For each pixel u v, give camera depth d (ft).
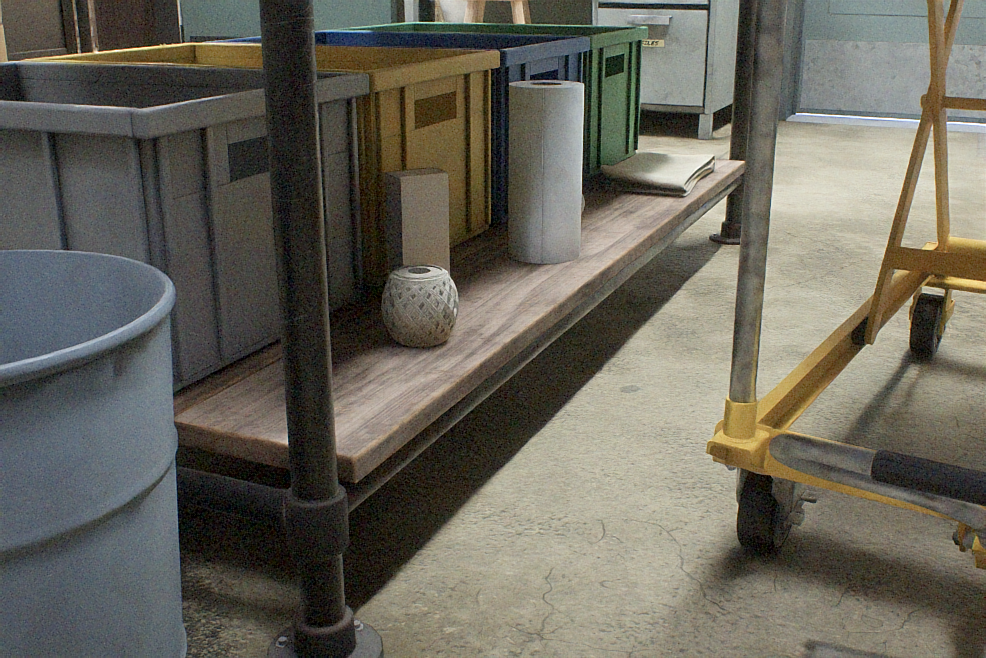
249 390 2.984
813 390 3.410
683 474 3.655
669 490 3.543
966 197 8.121
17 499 1.649
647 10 10.597
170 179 2.765
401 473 3.666
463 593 2.959
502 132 4.732
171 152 2.785
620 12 10.713
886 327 5.151
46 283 2.241
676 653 2.694
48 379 1.627
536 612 2.870
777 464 2.849
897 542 3.211
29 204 2.938
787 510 3.069
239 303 3.139
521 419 4.105
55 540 1.710
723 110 12.494
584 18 12.704
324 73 3.571
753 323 2.689
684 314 5.348
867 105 12.273
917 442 3.894
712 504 3.448
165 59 4.938
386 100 3.782
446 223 3.736
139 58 4.781
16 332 2.268
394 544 3.212
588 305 4.142
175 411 2.839
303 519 2.485
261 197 3.167
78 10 9.608
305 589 2.577
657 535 3.260
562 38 5.504
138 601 1.905
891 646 2.713
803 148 10.330
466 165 4.464
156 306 1.851
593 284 4.098
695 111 10.794
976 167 9.375
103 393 1.722
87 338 2.256
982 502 1.978
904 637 2.750
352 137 3.547
